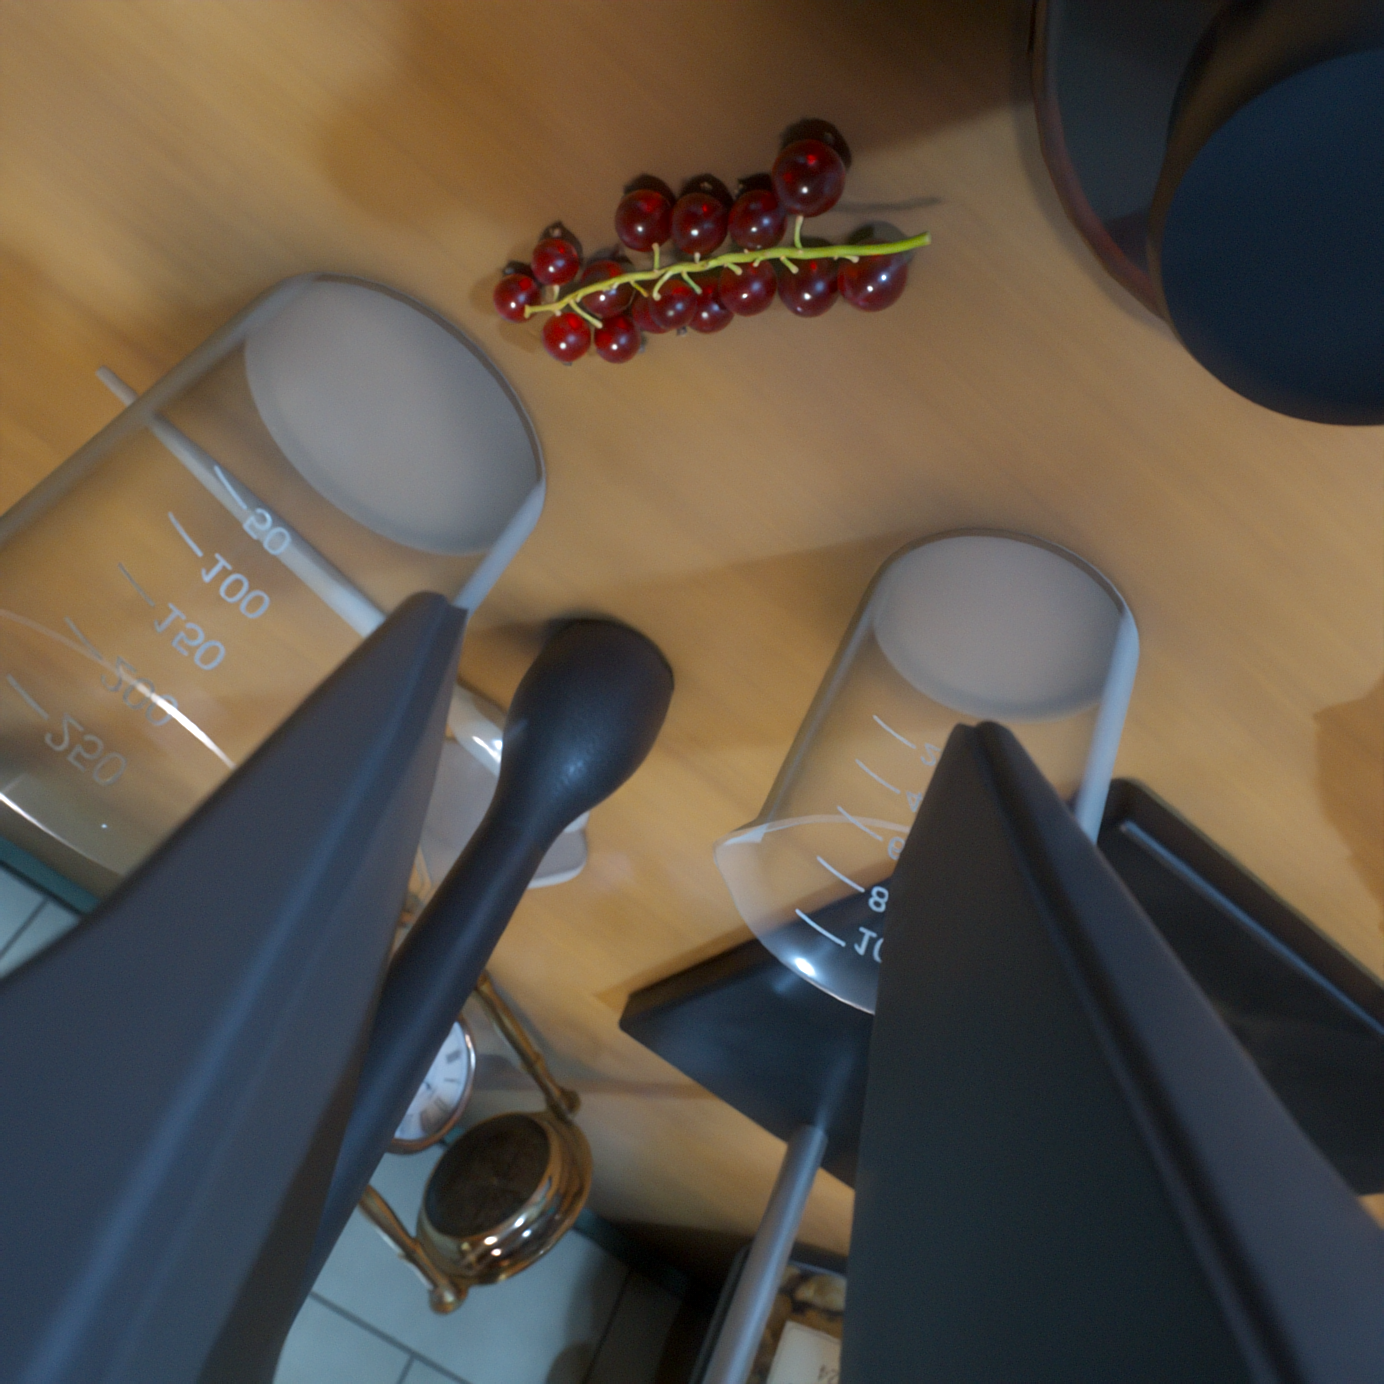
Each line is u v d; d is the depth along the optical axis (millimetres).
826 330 206
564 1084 489
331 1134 57
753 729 288
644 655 275
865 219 190
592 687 265
